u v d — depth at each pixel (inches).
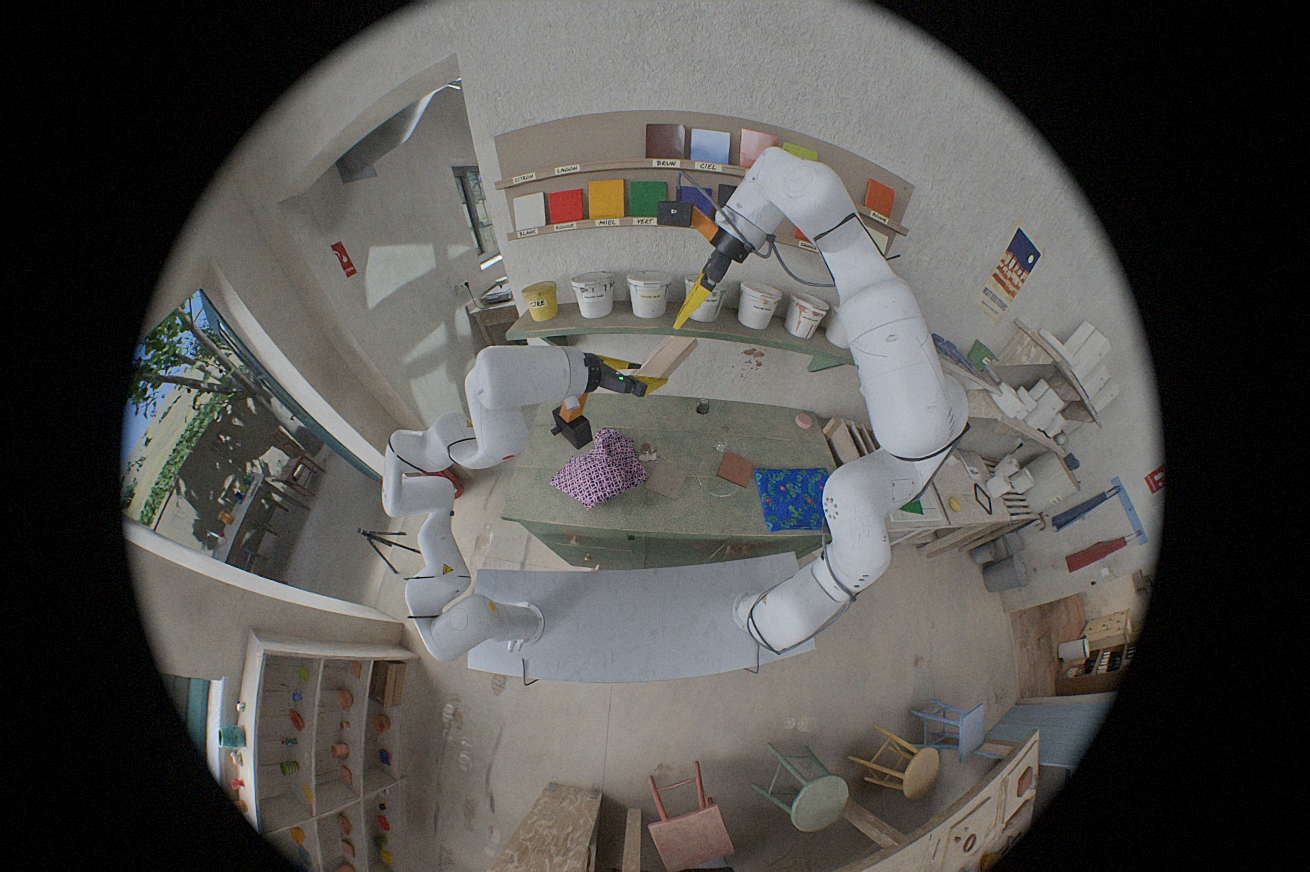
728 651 23.33
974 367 17.42
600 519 29.44
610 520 29.38
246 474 43.91
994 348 17.67
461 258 56.98
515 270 23.85
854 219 5.98
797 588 12.41
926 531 35.44
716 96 8.02
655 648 23.81
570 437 15.31
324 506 65.92
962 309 16.47
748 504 30.31
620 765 35.19
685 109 9.47
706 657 23.11
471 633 14.29
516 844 13.51
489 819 23.39
